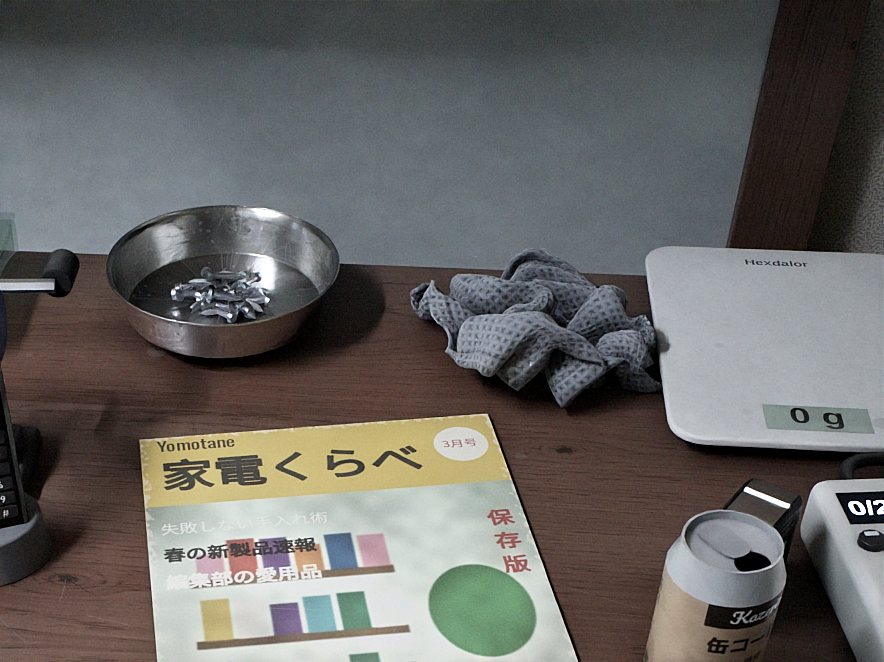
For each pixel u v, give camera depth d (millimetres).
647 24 1012
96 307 1014
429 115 1072
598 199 1103
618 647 773
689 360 925
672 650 696
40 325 999
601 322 941
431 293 938
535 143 1078
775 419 880
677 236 1116
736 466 879
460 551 823
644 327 927
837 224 1126
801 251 1015
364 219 1133
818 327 949
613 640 777
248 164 1112
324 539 833
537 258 990
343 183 1115
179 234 1025
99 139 1111
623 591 803
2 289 840
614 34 1019
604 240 1125
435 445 892
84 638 784
